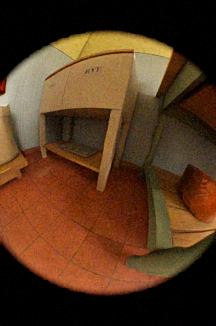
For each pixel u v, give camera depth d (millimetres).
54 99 318
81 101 275
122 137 619
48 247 110
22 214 160
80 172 566
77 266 85
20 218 139
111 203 375
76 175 523
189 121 325
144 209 357
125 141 657
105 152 333
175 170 584
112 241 197
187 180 225
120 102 228
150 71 310
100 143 795
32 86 274
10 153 249
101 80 206
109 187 486
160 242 91
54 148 543
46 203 269
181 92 125
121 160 772
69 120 747
